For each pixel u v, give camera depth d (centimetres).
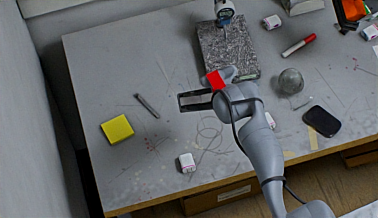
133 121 207.8
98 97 213.4
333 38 220.2
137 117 208.4
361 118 203.1
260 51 219.1
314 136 200.8
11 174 118.5
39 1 212.9
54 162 197.4
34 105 185.4
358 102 206.3
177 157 200.0
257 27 224.6
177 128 205.4
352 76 211.6
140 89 214.0
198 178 195.8
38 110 192.2
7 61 153.5
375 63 213.8
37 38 233.4
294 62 215.9
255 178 253.0
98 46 224.5
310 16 225.8
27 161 142.8
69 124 279.0
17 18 201.0
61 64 247.8
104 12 232.5
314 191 263.7
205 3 231.7
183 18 228.7
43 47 237.8
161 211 263.4
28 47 211.9
